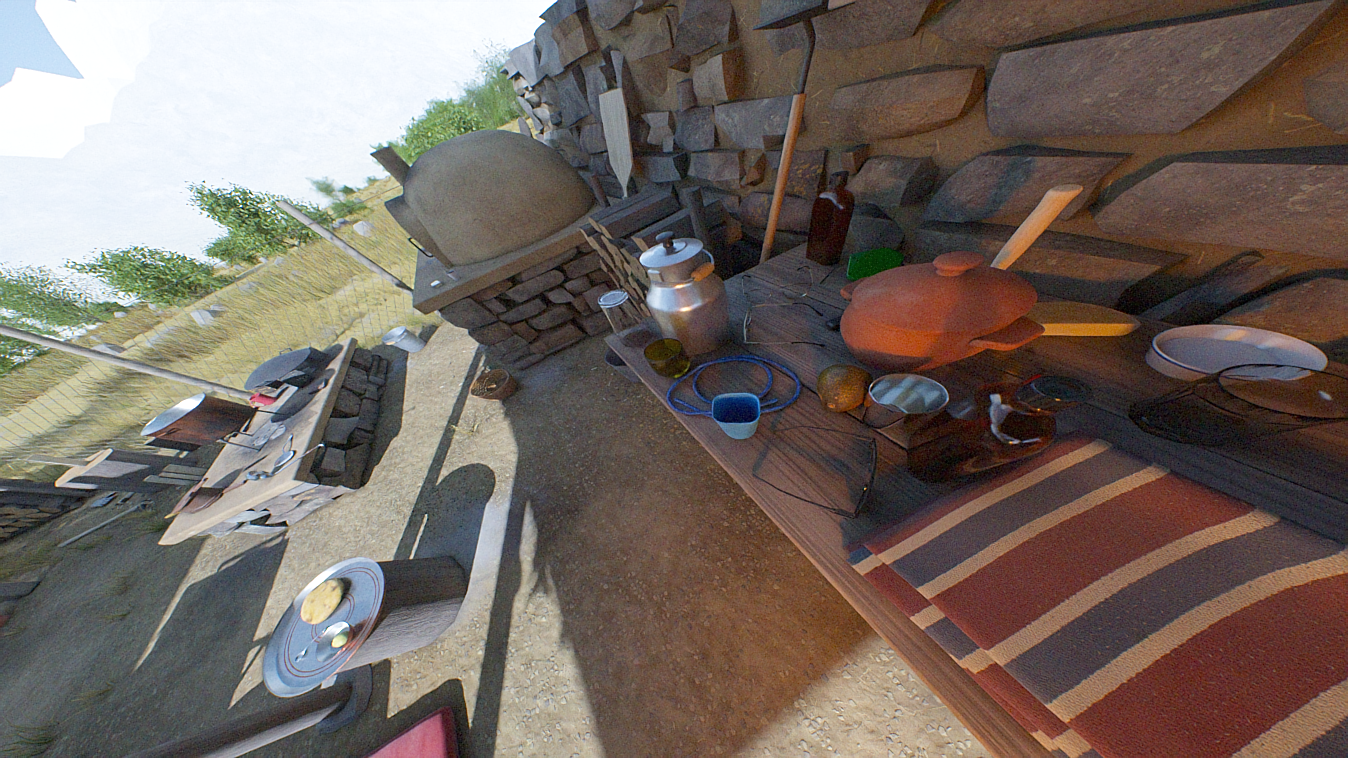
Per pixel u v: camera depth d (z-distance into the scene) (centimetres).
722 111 82.6
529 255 150.9
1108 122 38.1
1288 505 27.6
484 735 90.2
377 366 264.8
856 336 43.6
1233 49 29.4
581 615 103.6
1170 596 25.0
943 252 61.3
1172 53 31.7
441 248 161.3
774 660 83.4
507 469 155.9
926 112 49.4
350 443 194.0
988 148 49.4
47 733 130.5
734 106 78.7
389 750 89.5
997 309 33.9
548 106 174.2
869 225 71.4
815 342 55.9
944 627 27.5
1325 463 28.7
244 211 1106.2
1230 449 31.1
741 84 73.8
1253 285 38.1
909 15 44.9
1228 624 23.4
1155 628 24.2
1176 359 35.5
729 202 105.6
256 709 113.2
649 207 105.3
